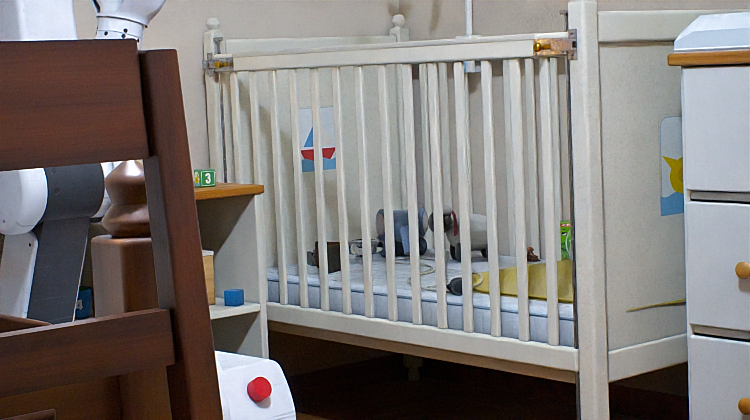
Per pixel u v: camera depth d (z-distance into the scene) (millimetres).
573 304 2834
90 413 1268
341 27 4019
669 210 2952
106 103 1205
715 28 2746
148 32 3624
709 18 2770
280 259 3533
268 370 2572
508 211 3819
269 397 2546
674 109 2950
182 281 1227
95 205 2578
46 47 1174
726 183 2755
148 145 1229
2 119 1145
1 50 1149
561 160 3742
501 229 3927
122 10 2693
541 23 3750
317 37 3884
